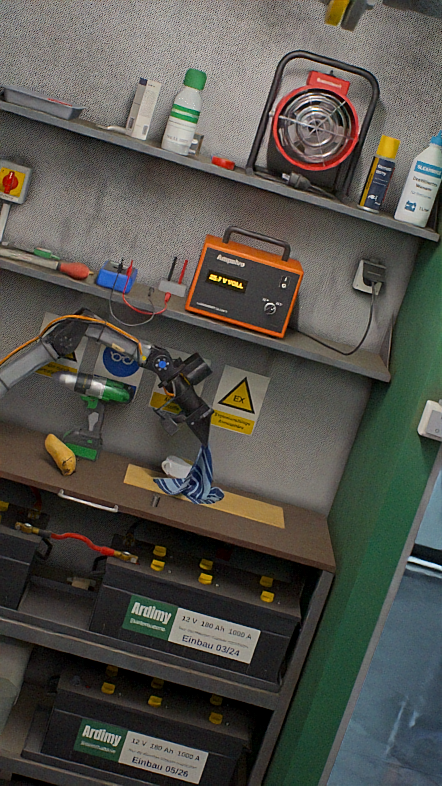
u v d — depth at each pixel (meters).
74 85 3.456
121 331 3.333
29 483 3.248
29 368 3.327
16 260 3.343
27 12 3.415
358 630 3.101
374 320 3.592
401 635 5.270
